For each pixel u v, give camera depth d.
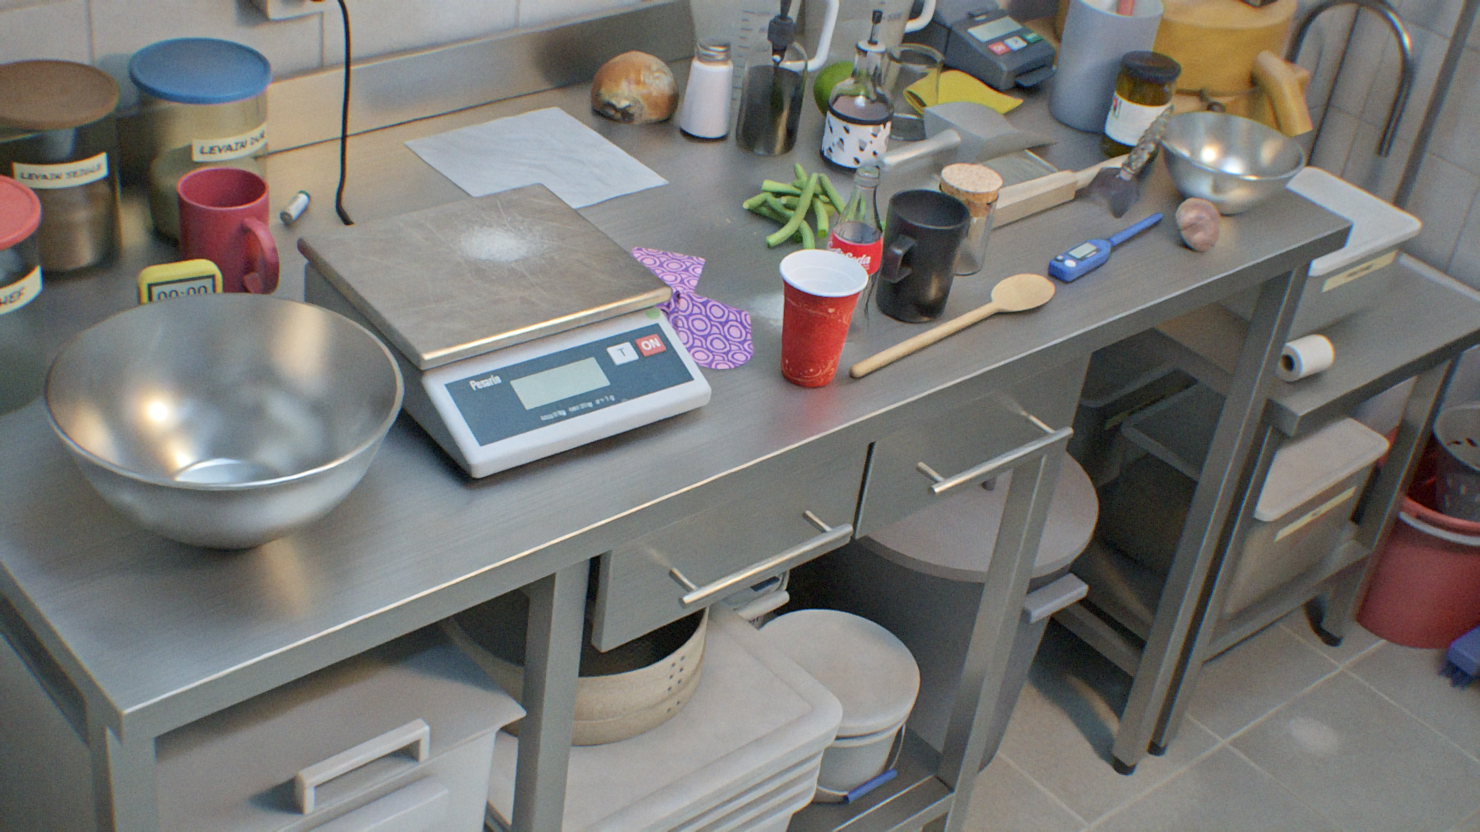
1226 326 2.550
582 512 1.589
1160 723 2.733
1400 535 2.950
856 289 1.723
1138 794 2.702
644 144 2.152
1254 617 2.735
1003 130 2.288
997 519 2.441
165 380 1.568
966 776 2.370
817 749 2.113
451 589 1.500
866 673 2.319
